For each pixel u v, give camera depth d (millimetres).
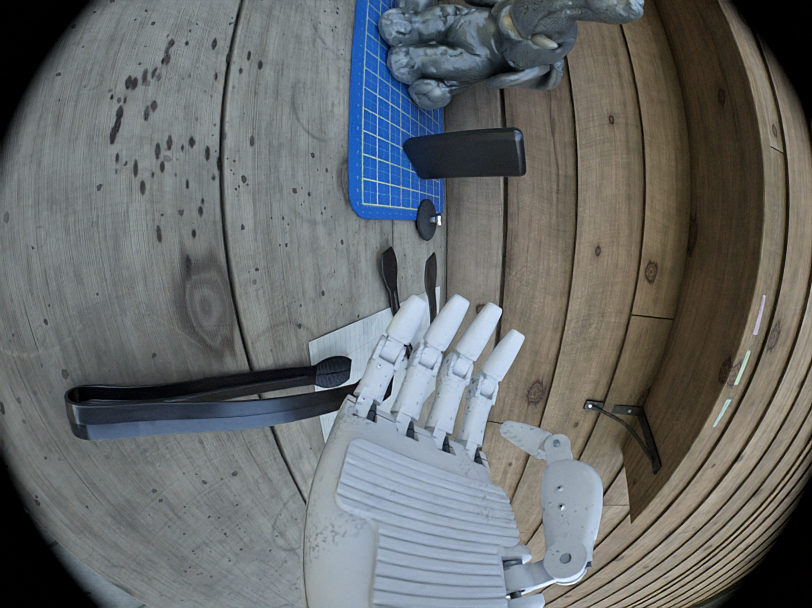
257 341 168
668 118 250
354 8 172
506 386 536
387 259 288
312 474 225
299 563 199
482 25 190
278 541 177
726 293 190
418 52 225
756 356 237
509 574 55
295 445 205
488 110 368
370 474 70
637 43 218
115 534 52
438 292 466
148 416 79
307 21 137
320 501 61
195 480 117
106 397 72
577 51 284
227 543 128
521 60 196
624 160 322
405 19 191
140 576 51
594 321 420
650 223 325
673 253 317
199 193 117
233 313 150
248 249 154
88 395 63
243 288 155
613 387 421
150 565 63
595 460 471
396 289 321
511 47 187
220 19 81
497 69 239
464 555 55
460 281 481
